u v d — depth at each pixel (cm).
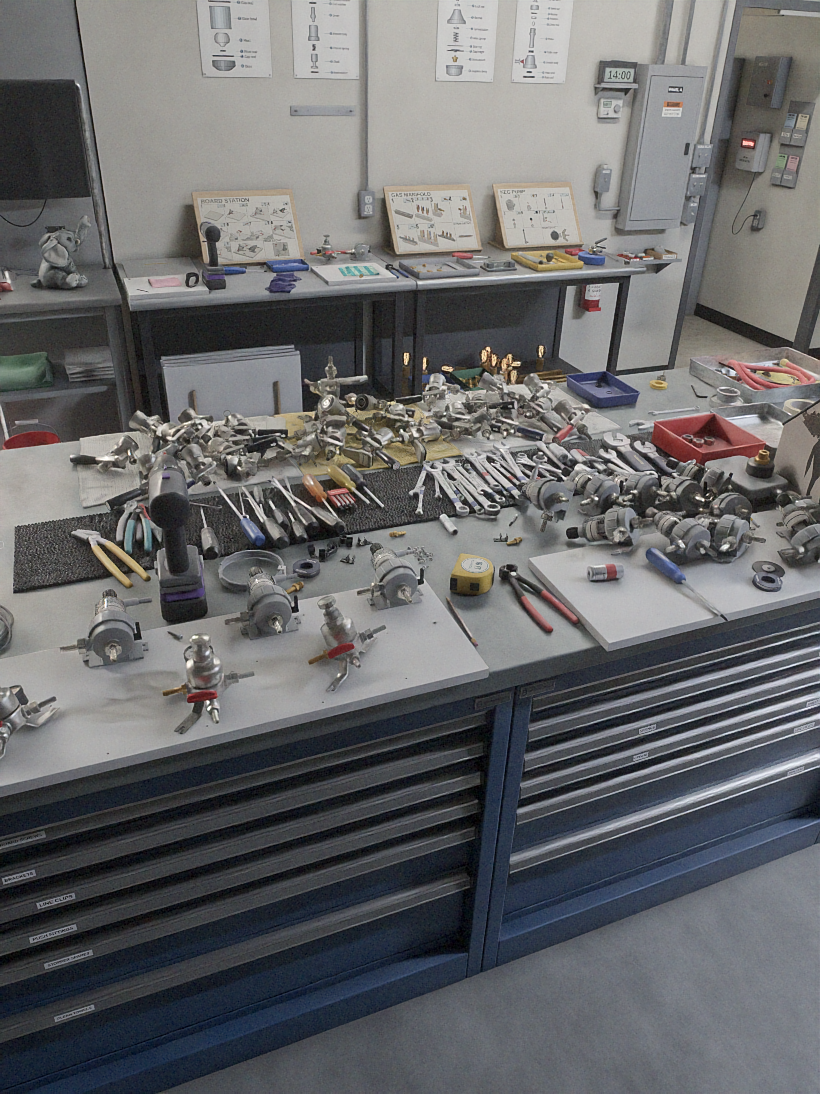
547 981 183.1
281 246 377.1
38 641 135.2
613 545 163.4
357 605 143.4
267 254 374.7
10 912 124.1
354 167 389.9
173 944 145.5
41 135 327.1
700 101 428.1
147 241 372.1
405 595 138.7
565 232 427.2
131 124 346.9
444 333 445.4
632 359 507.7
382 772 140.0
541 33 390.8
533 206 422.0
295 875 147.8
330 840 145.7
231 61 348.9
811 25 512.2
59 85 321.3
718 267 625.4
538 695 143.7
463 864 166.6
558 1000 179.4
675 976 184.8
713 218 621.2
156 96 345.3
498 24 381.9
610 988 182.0
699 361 258.4
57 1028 145.2
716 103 443.2
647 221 451.9
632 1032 173.8
